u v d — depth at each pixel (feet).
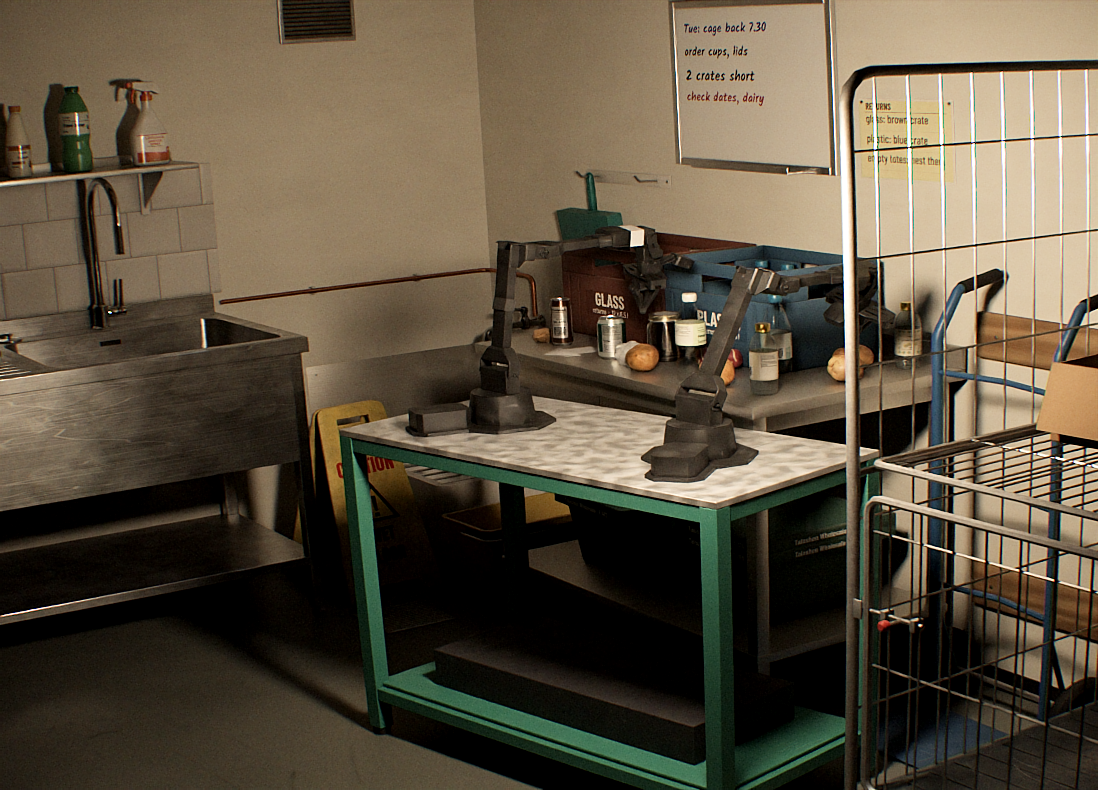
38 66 15.473
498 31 17.440
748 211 14.869
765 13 14.090
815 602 13.517
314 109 17.038
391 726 13.279
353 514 12.642
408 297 18.031
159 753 12.831
